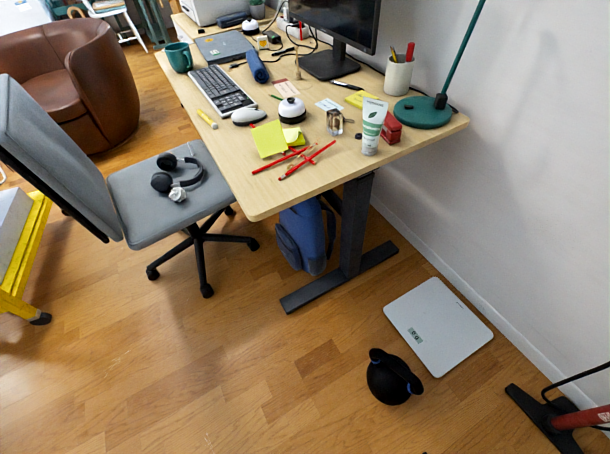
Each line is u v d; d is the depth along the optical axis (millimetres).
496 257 1004
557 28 618
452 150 985
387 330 1156
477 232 1033
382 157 727
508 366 1042
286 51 1228
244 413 1008
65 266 1481
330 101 930
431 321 1143
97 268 1458
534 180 787
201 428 989
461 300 1213
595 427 845
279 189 678
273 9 1647
